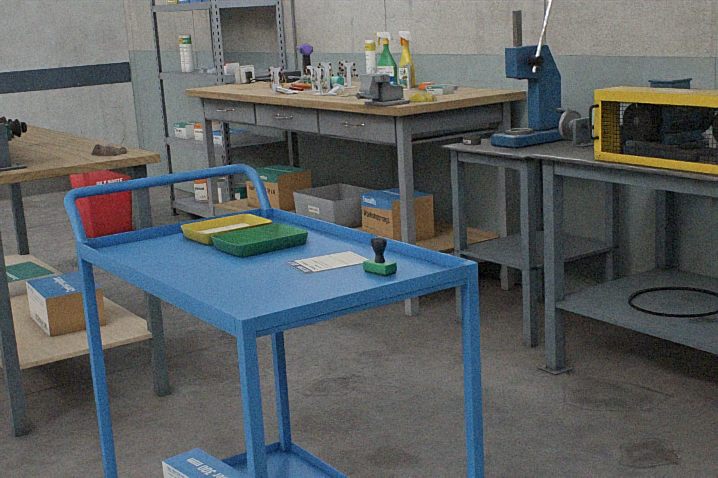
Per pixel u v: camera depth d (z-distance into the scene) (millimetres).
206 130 5639
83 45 7879
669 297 3473
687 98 2864
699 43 3629
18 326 3655
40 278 3756
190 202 6616
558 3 4160
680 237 3850
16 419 3265
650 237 3972
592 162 3188
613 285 3651
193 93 5546
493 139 3904
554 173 3393
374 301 1762
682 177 2958
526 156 3621
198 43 7021
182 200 6704
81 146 3667
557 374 3532
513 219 4622
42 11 7663
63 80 7830
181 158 7607
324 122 4577
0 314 3182
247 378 1637
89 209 6073
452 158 4006
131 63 8098
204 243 2254
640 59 3860
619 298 3494
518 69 3810
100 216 6105
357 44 5415
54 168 3168
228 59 6689
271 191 5410
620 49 3932
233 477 2323
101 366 2319
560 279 3494
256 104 5084
